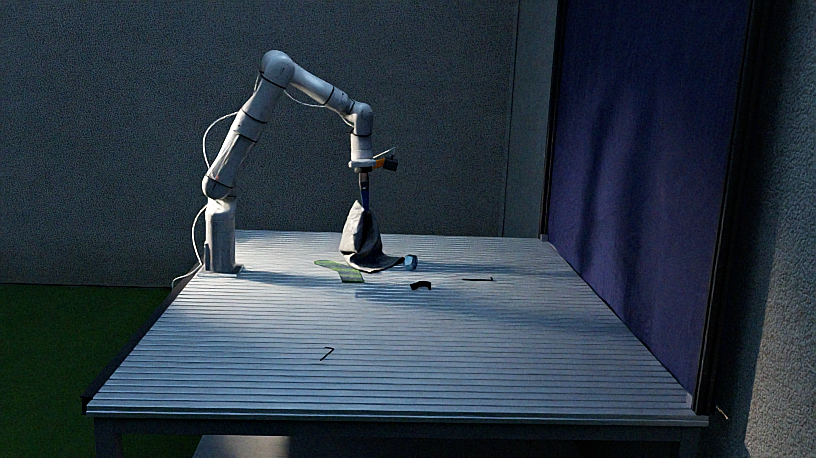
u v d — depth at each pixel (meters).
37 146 4.248
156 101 4.216
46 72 4.155
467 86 4.266
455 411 1.526
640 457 2.089
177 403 1.507
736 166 1.430
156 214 4.367
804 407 1.305
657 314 1.858
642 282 1.965
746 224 1.531
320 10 4.136
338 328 1.960
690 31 1.719
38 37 4.110
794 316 1.345
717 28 1.581
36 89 4.174
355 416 1.513
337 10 4.140
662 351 1.824
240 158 2.285
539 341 1.929
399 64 4.222
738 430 1.537
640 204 2.006
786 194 1.384
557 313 2.152
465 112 4.300
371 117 2.402
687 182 1.712
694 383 1.564
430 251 2.787
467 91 4.273
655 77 1.927
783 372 1.376
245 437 2.319
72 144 4.253
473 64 4.239
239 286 2.275
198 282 2.297
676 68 1.796
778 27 1.431
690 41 1.714
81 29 4.109
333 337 1.896
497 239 3.021
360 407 1.524
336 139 4.307
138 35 4.129
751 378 1.491
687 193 1.710
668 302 1.796
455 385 1.654
